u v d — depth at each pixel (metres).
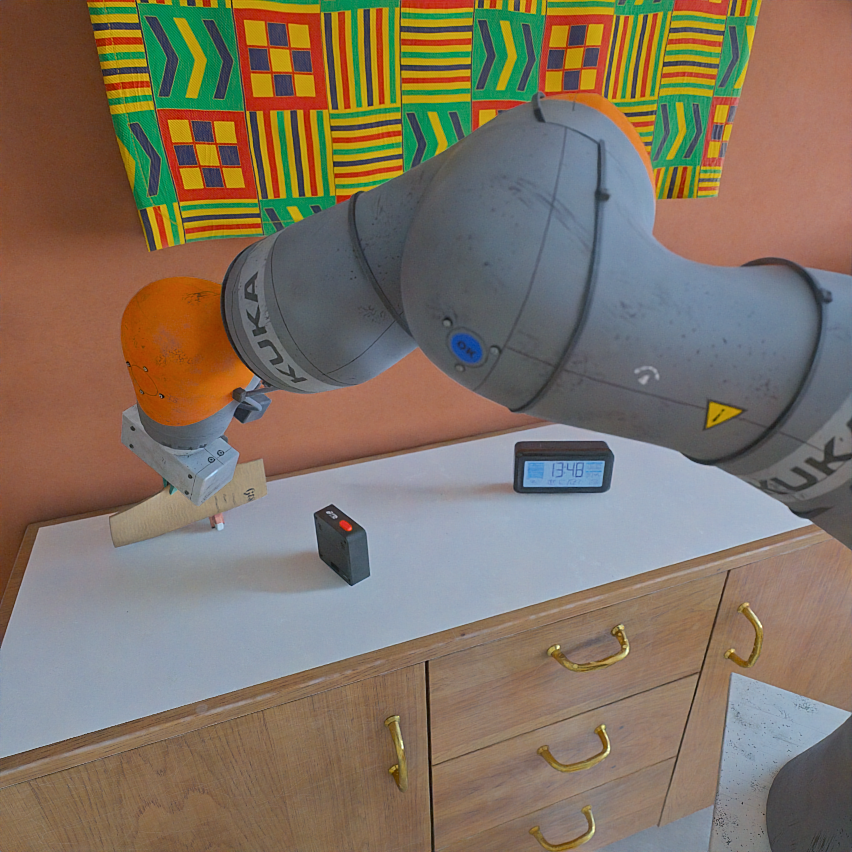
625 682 0.894
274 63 0.715
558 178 0.311
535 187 0.307
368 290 0.437
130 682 0.681
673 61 0.877
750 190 1.122
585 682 0.860
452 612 0.760
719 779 0.639
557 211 0.303
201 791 0.703
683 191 0.975
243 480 0.871
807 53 1.036
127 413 0.730
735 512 0.921
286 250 0.449
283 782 0.743
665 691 0.943
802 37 1.020
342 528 0.780
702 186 0.973
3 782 0.599
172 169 0.728
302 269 0.438
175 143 0.718
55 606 0.784
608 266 0.300
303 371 0.474
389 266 0.436
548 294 0.294
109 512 0.959
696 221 1.114
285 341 0.455
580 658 0.830
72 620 0.763
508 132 0.332
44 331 0.843
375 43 0.743
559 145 0.322
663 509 0.932
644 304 0.300
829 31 1.031
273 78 0.721
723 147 0.963
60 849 0.670
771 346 0.313
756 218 1.155
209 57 0.694
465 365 0.328
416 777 0.829
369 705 0.732
